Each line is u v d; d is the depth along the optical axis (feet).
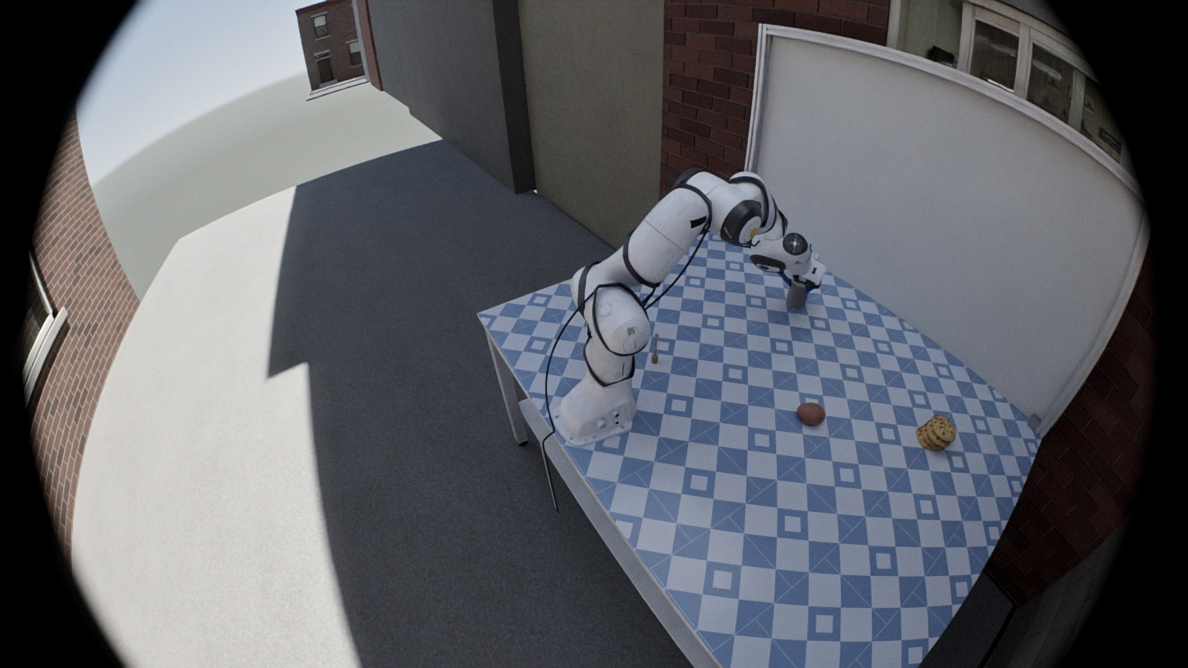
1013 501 2.563
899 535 2.613
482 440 6.504
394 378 7.571
